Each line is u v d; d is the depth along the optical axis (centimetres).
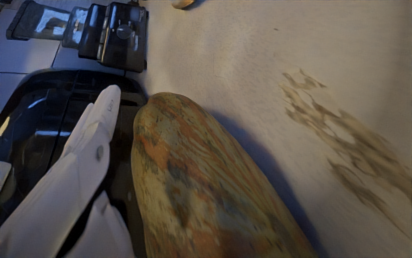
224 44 14.6
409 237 8.3
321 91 9.7
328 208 9.7
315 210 10.0
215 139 10.1
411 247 8.4
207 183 8.7
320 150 9.7
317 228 10.1
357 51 9.0
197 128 10.3
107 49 31.3
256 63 12.1
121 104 24.1
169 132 10.3
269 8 12.0
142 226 18.4
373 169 8.7
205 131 10.3
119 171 19.4
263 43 11.9
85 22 37.1
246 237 7.9
